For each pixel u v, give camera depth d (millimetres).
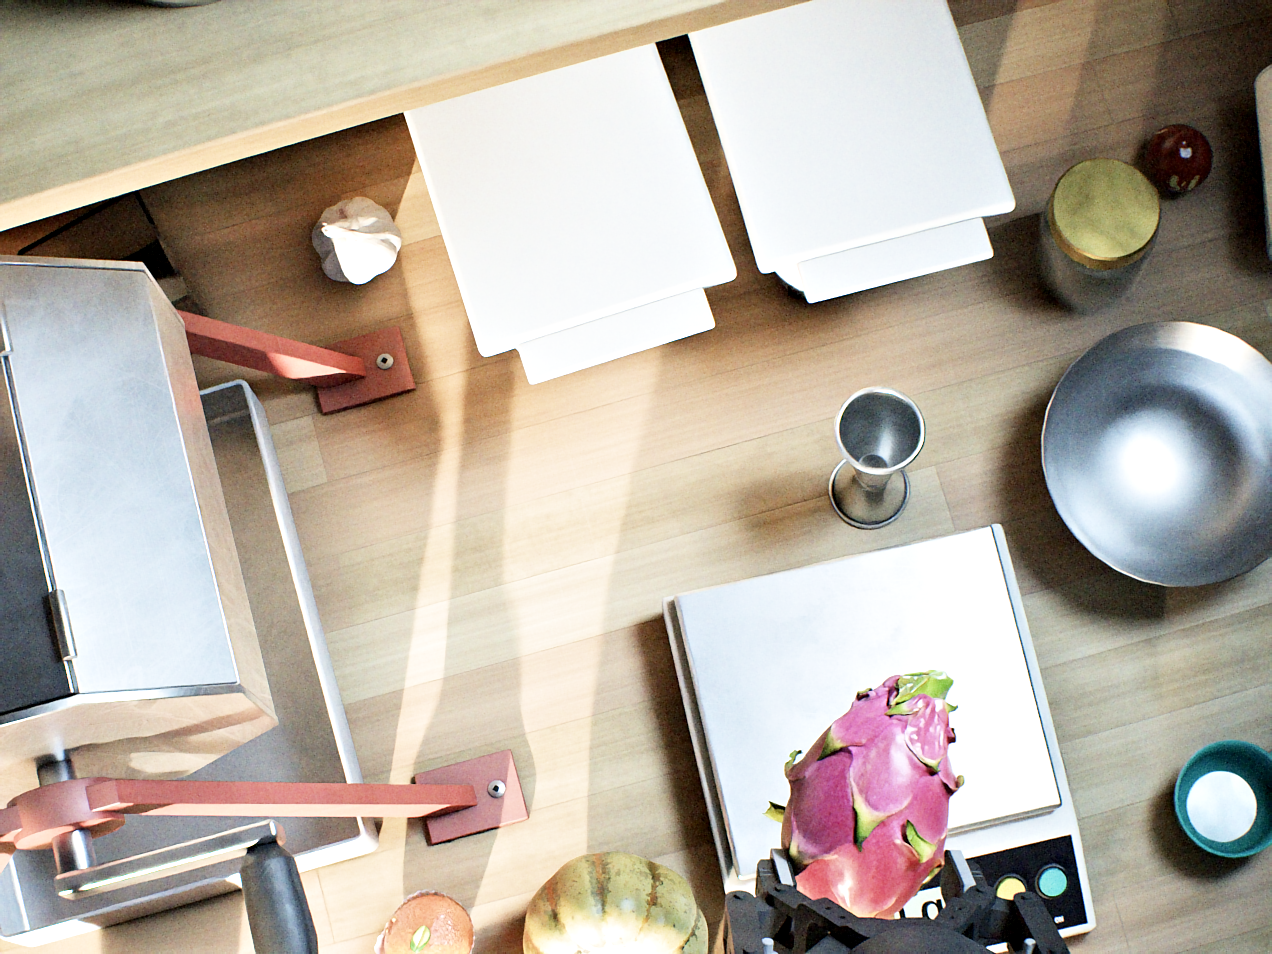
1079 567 1305
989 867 1242
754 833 1246
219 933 1313
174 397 1079
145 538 1039
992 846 1242
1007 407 1330
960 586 1263
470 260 1239
